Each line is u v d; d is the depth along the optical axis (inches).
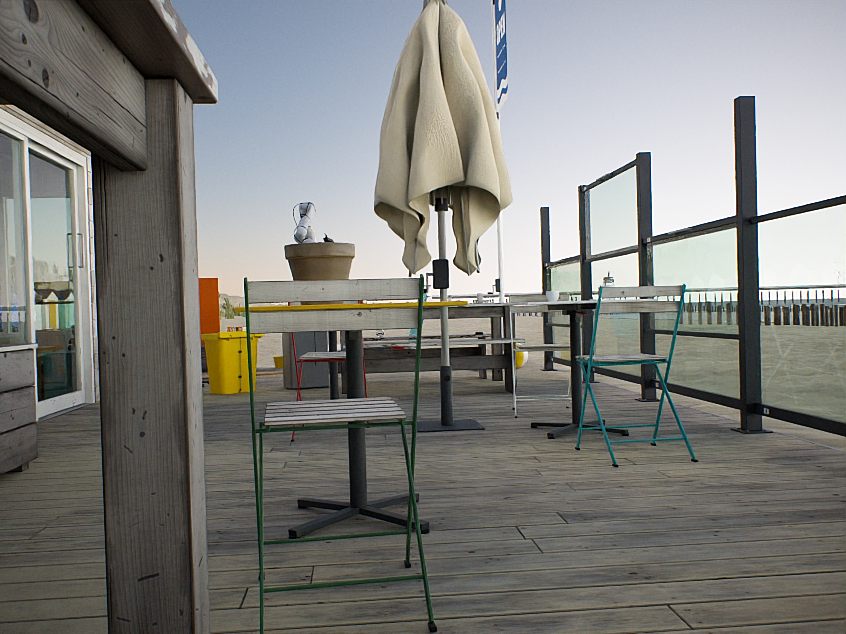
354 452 105.66
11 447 140.91
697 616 70.50
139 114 31.35
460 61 179.36
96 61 26.16
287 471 140.56
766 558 85.72
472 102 177.81
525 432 176.92
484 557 88.89
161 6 26.19
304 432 185.83
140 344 32.59
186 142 34.32
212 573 86.09
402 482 128.79
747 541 92.29
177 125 32.67
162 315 32.65
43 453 167.00
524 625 69.64
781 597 74.72
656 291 141.26
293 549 94.01
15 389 144.62
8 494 128.19
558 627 69.00
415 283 72.42
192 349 34.27
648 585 78.59
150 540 32.74
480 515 106.93
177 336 32.71
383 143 178.99
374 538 97.60
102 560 91.86
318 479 133.20
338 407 81.81
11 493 128.92
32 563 91.48
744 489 117.34
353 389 105.50
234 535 100.61
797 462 135.77
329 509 109.65
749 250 167.23
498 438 169.28
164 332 32.67
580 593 76.94
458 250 196.43
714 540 92.79
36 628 72.08
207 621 35.76
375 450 159.01
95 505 118.98
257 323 71.23
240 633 69.67
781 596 74.78
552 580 80.76
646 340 226.37
